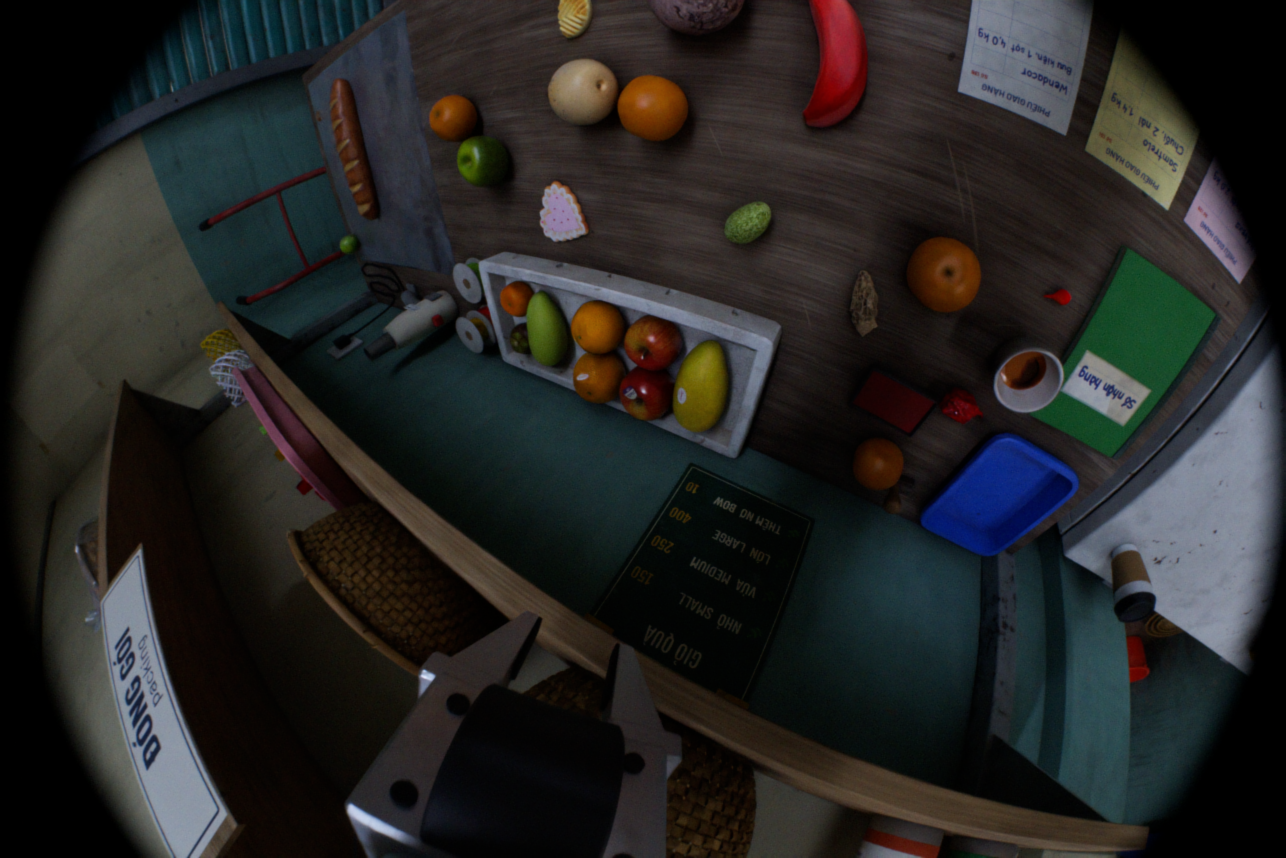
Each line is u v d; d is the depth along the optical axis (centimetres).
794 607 43.0
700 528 49.8
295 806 17.6
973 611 41.0
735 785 17.1
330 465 34.8
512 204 49.0
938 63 15.8
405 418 62.5
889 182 25.7
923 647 38.5
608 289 46.0
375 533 24.5
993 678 31.4
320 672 33.6
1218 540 15.3
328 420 28.5
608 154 37.3
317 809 19.6
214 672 22.7
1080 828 7.4
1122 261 15.1
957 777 27.1
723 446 54.9
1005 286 25.1
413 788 5.2
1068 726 24.1
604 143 36.4
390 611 22.0
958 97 17.0
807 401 47.8
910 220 27.0
